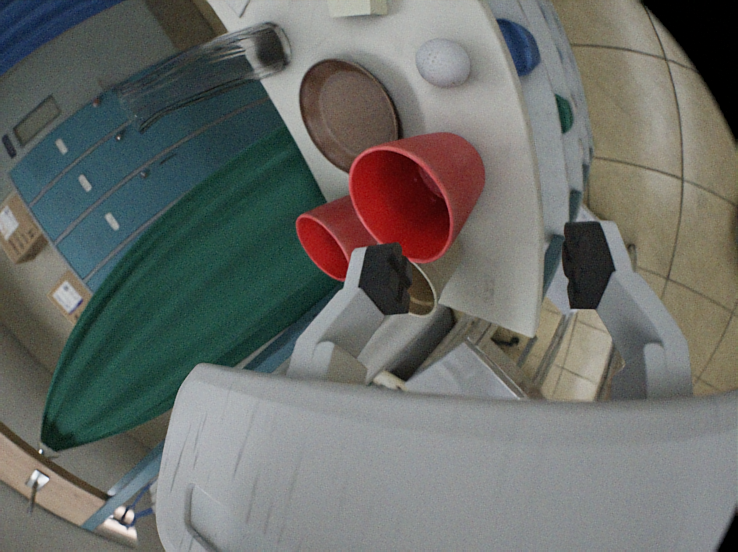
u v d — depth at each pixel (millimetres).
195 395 88
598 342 949
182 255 386
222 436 72
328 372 70
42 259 1334
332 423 54
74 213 1101
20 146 919
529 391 432
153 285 375
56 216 1041
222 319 452
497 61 112
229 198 382
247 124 1442
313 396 60
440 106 183
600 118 399
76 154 979
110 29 863
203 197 374
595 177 568
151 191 1311
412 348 1760
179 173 1358
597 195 605
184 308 408
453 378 591
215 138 1382
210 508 66
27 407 1117
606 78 267
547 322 1212
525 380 440
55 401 326
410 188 257
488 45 105
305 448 55
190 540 62
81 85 1003
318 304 501
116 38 943
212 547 60
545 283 294
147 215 1348
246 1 182
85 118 917
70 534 801
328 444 52
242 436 67
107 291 338
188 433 82
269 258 469
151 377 418
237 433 69
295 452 56
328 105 271
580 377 1166
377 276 76
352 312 80
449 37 121
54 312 1494
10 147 863
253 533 55
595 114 406
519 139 150
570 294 52
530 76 193
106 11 728
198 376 92
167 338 412
